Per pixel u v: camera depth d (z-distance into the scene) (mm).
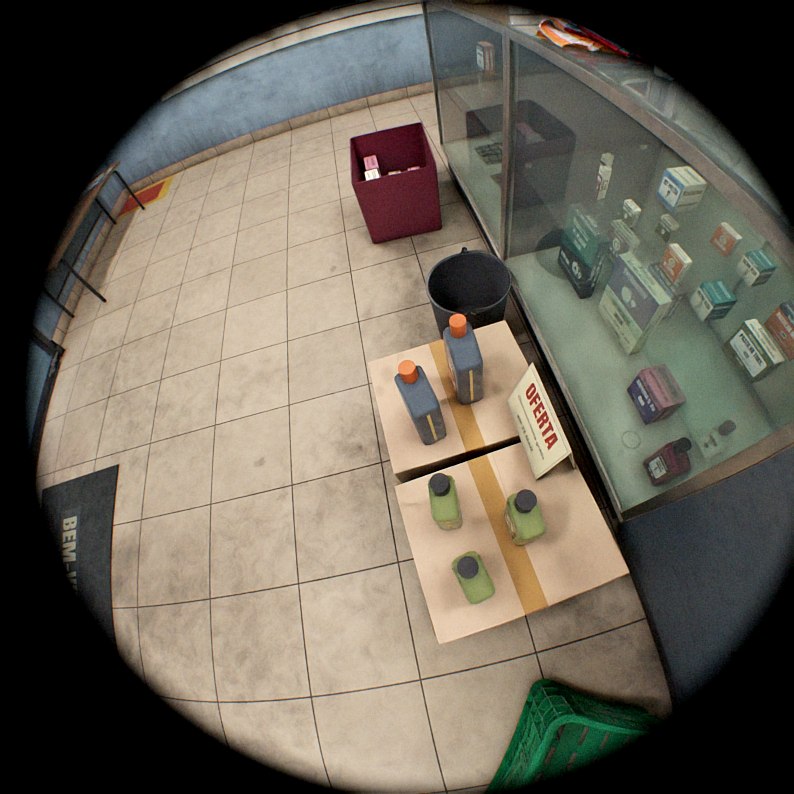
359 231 1821
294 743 845
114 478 1325
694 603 620
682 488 607
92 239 2188
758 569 434
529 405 743
